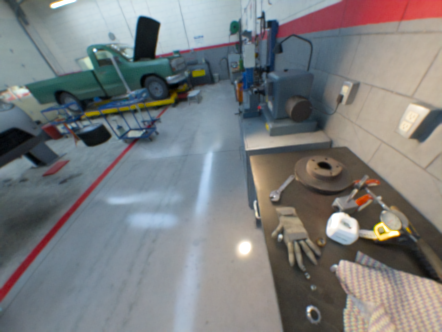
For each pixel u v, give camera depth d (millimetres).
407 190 564
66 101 4857
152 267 1255
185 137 3110
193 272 1193
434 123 459
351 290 381
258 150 1044
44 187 2364
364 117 737
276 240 513
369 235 473
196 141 2914
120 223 1645
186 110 4529
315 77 1141
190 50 6833
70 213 1845
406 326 309
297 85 971
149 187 2054
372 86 672
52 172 2654
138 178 2240
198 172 2175
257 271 1146
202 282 1132
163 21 6109
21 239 1608
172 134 3309
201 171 2184
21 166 3096
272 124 1098
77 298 1119
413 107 482
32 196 2215
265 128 1248
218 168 2189
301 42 1292
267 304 986
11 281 1248
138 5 5738
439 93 436
